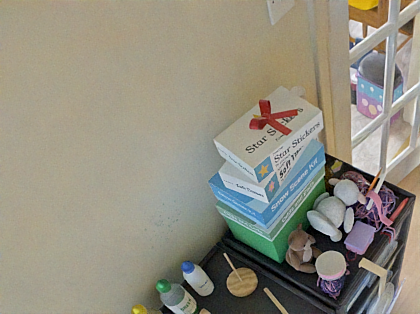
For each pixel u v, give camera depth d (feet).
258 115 2.667
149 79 2.285
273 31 2.924
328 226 3.134
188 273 2.975
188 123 2.681
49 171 2.068
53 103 1.925
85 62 1.955
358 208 3.545
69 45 1.861
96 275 2.659
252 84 3.012
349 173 3.513
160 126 2.505
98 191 2.364
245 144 2.569
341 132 4.605
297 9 3.022
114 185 2.435
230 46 2.659
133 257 2.860
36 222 2.142
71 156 2.126
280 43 3.049
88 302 2.716
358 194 3.242
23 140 1.895
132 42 2.100
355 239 3.285
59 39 1.816
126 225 2.664
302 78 3.501
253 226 2.975
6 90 1.743
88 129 2.131
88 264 2.561
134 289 3.031
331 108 4.085
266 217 2.813
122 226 2.641
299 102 2.688
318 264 3.101
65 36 1.830
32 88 1.821
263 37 2.870
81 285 2.596
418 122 5.882
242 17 2.624
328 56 3.576
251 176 2.601
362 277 3.302
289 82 3.375
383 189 3.440
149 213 2.783
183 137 2.704
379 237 3.407
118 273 2.815
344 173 3.592
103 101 2.125
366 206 3.382
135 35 2.095
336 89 4.055
